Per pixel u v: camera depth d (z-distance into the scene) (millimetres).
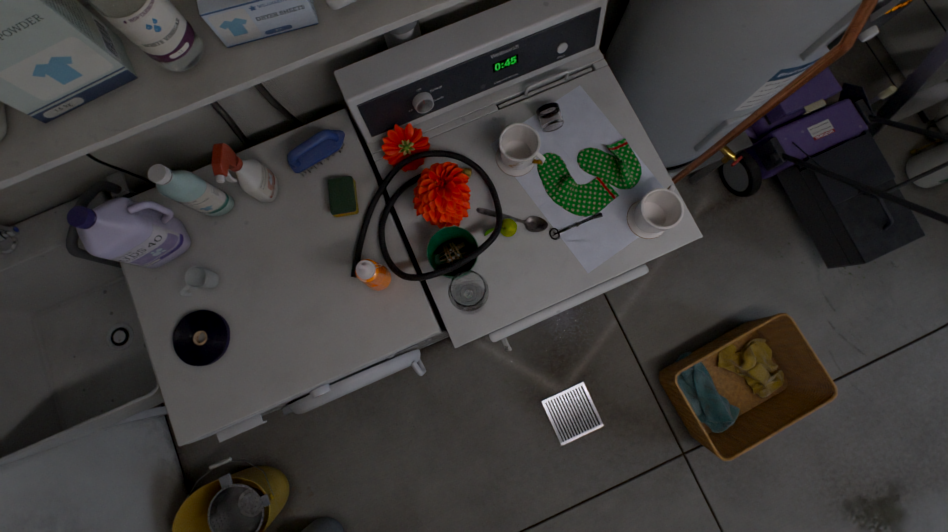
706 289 2063
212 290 1162
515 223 1145
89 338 1512
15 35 613
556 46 1188
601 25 1193
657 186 1195
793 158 1802
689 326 2035
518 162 1115
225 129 1280
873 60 2252
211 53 780
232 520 1735
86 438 1582
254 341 1138
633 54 1275
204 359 1118
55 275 1370
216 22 722
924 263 2071
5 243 1224
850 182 1606
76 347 1508
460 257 1151
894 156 2163
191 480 1947
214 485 1832
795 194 1959
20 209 1226
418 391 2001
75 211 920
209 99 772
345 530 1905
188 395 1117
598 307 2055
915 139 2176
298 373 1123
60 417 1466
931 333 2018
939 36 2025
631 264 1160
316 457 1958
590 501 1913
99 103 767
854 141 1831
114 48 741
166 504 1797
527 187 1199
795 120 1955
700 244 2100
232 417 1106
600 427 1960
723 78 1111
